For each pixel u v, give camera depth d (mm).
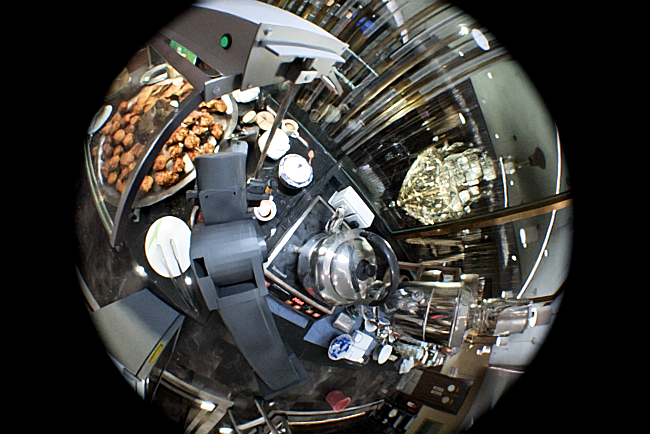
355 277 326
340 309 618
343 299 339
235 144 178
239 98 418
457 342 205
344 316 619
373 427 899
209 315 291
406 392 2123
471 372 1231
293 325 489
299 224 476
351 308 576
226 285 109
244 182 153
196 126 299
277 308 472
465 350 1922
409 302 374
